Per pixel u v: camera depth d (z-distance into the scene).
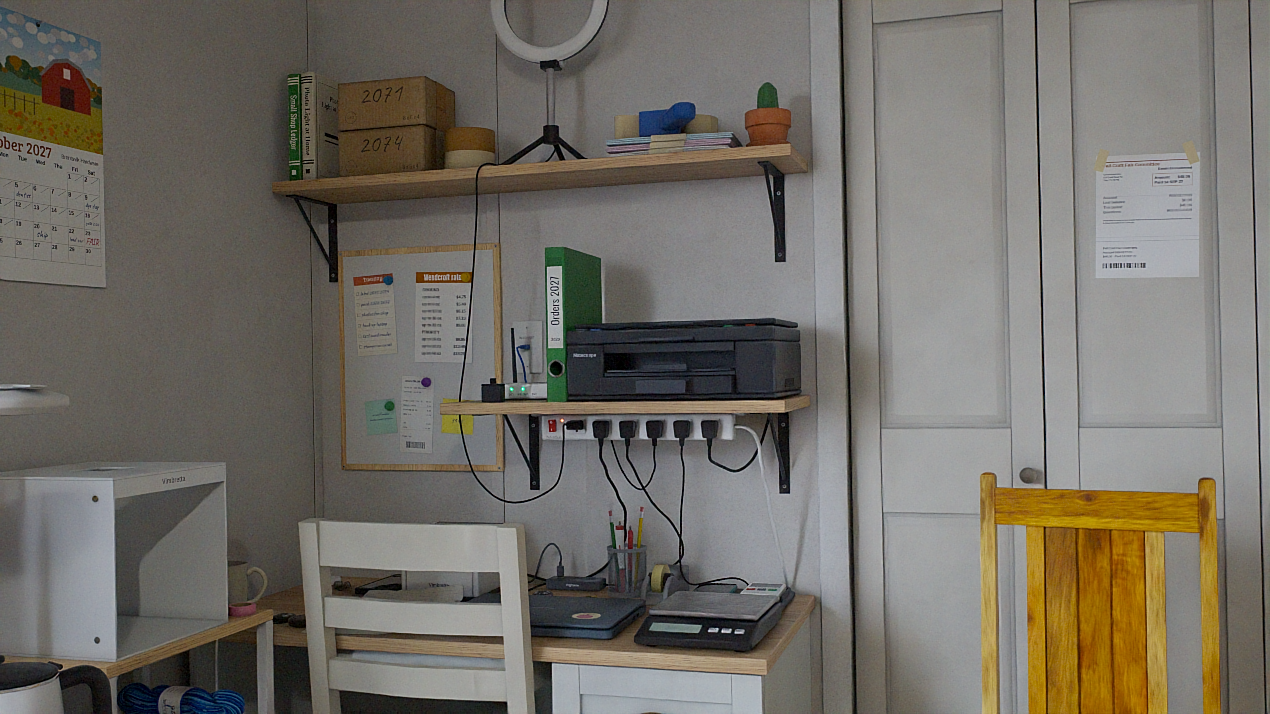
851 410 2.344
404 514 2.598
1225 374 2.143
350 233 2.641
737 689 1.835
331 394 2.654
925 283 2.303
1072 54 2.231
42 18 1.898
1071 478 2.221
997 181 2.267
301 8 2.621
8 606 1.677
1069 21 2.226
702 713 1.860
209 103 2.303
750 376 2.032
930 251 2.300
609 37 2.459
